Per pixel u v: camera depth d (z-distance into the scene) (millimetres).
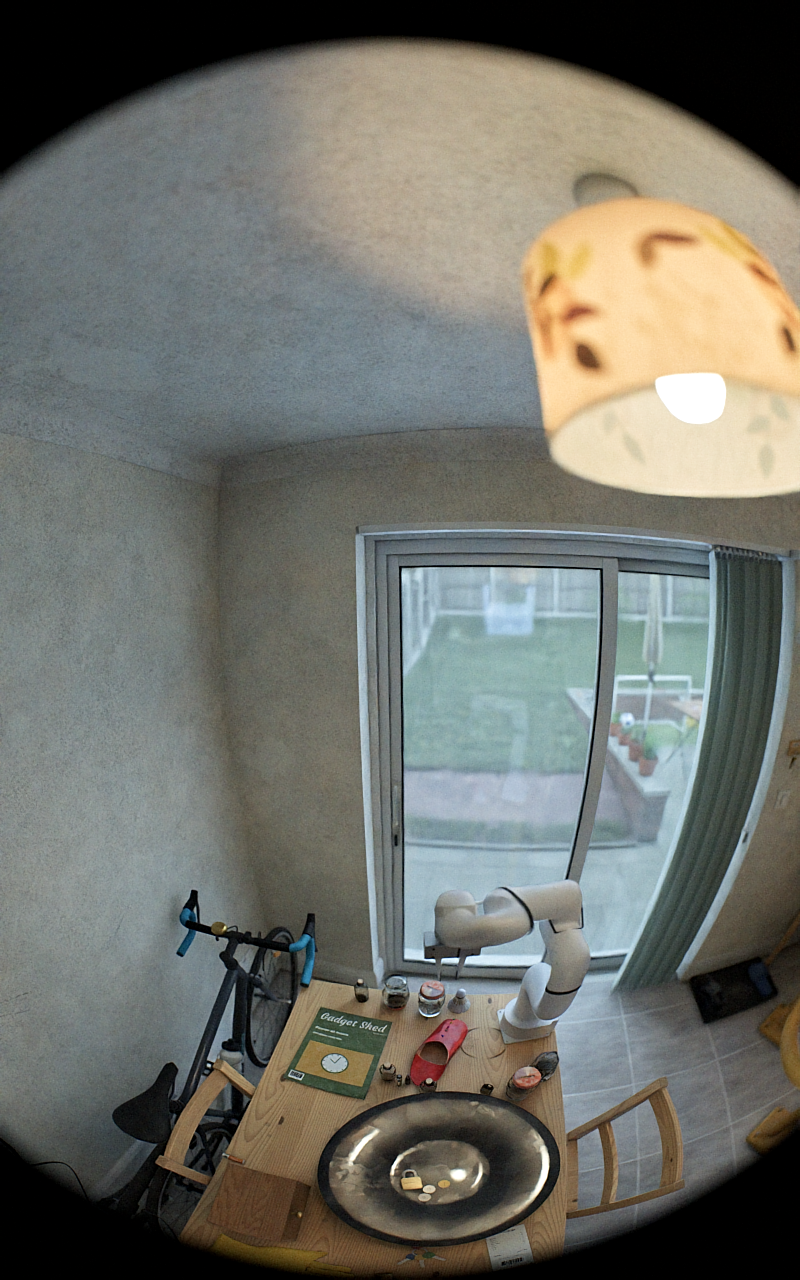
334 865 1503
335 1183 252
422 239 336
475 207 260
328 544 1312
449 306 504
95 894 769
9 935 454
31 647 672
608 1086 772
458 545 1340
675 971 1216
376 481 1247
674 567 1222
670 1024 984
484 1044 712
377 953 1640
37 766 671
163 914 1016
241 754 1512
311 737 1430
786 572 998
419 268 404
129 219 185
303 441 1171
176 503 1147
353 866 1484
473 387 818
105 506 859
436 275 420
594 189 165
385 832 1562
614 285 151
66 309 305
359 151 164
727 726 1062
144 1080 614
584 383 203
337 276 419
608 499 1095
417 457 1198
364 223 301
